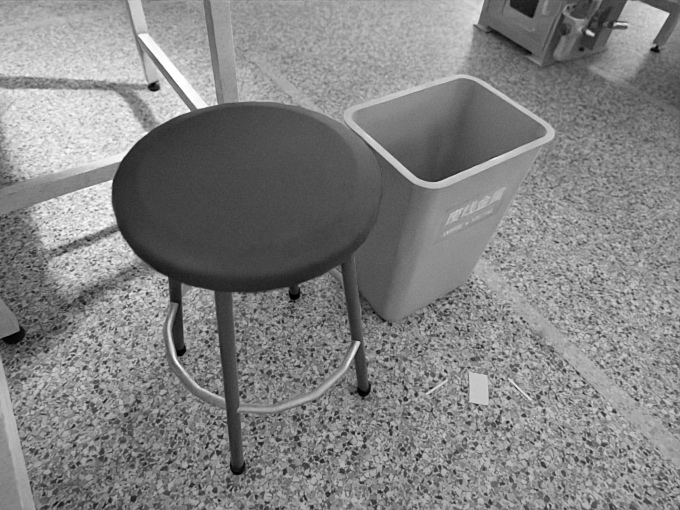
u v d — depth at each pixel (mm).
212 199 548
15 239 1195
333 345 1054
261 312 1099
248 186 567
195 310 1091
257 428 921
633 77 2001
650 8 2542
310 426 930
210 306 1101
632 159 1603
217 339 1045
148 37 1525
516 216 1375
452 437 934
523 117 913
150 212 528
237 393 711
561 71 1995
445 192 781
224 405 737
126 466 859
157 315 1075
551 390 1015
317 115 686
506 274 1225
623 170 1558
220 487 846
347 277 704
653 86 1959
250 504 831
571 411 986
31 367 972
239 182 571
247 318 1086
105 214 1273
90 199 1307
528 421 966
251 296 1127
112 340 1025
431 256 940
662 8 2091
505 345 1083
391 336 1079
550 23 1893
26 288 1099
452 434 938
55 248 1184
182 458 874
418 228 834
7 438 684
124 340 1027
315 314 1106
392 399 979
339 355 1039
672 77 2024
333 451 901
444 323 1112
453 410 971
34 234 1210
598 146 1642
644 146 1660
